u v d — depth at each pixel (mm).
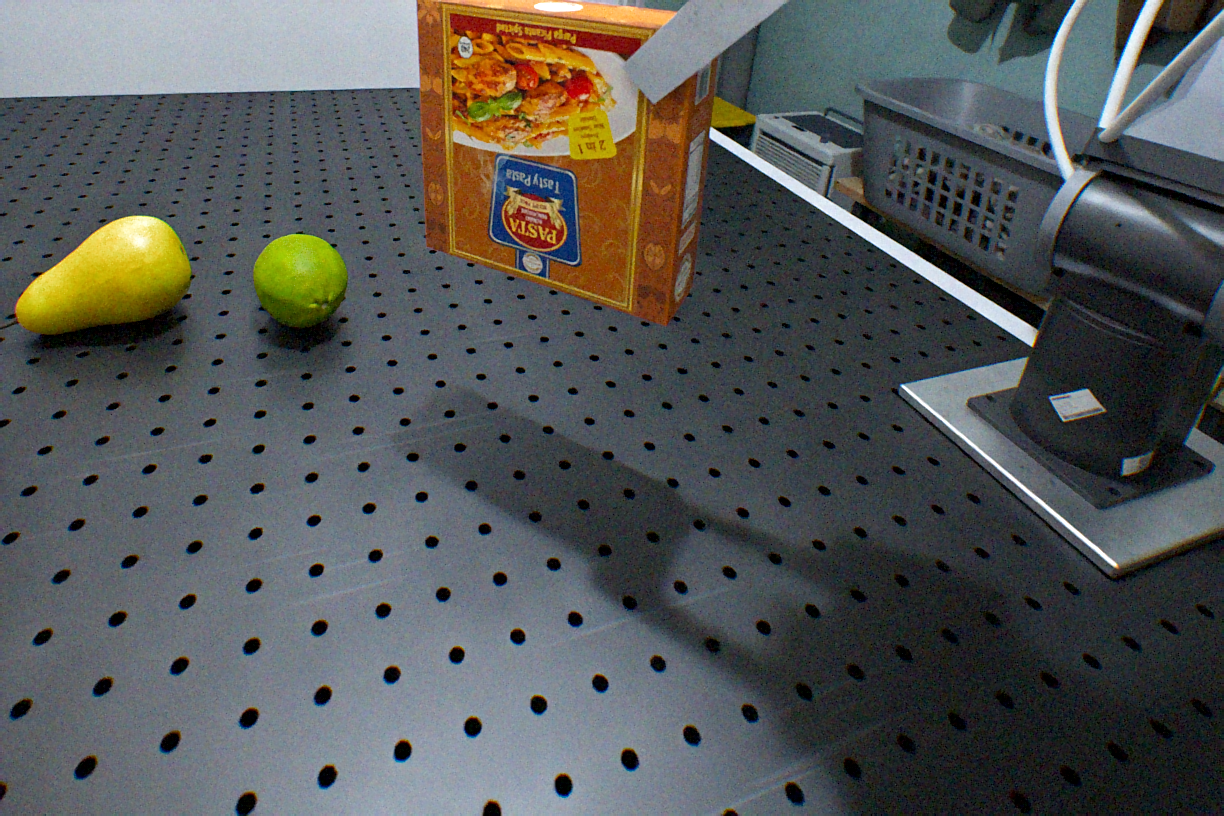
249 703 249
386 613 289
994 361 476
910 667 279
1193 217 333
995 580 319
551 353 448
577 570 308
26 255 506
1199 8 1233
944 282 578
